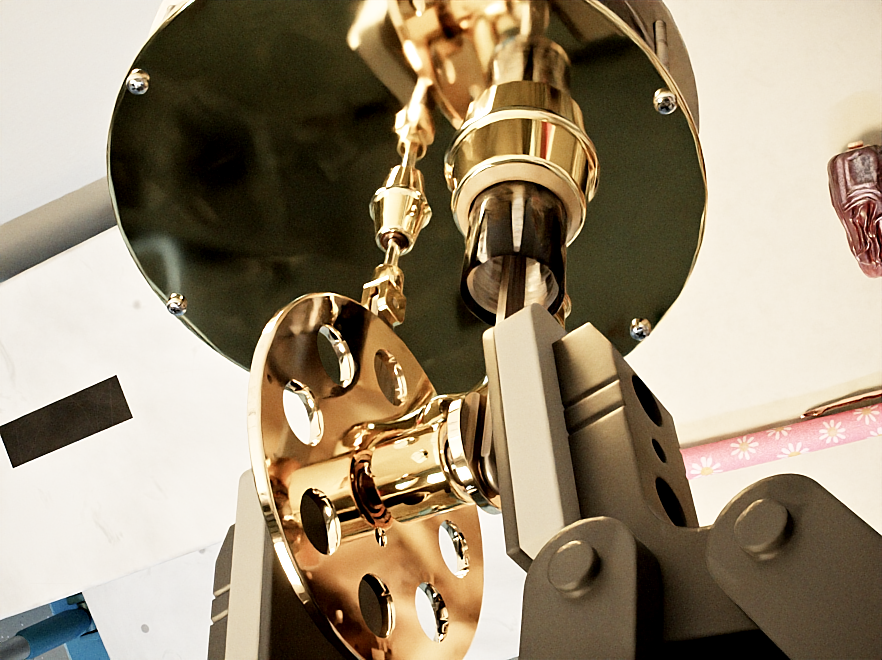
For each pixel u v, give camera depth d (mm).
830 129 419
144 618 1039
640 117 192
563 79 189
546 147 189
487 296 186
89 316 754
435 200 205
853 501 424
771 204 425
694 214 203
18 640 1196
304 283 218
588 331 153
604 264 211
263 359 152
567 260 211
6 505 778
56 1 458
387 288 189
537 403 144
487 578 967
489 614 968
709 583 119
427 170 201
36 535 774
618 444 138
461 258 212
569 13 182
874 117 415
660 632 118
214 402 738
